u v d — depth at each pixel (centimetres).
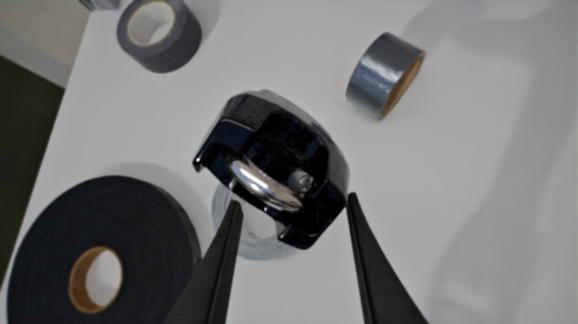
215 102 48.3
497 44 42.0
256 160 12.3
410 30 45.0
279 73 47.4
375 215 39.6
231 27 51.3
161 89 50.9
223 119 9.6
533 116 38.9
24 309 43.1
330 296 38.3
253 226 42.4
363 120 43.0
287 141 12.1
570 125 37.9
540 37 41.2
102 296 44.1
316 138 12.0
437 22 44.5
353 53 45.8
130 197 44.3
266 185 9.8
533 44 41.1
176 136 48.2
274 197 9.8
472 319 34.9
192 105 49.0
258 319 39.3
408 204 39.2
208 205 44.4
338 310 37.8
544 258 35.0
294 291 39.3
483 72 41.5
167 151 47.8
